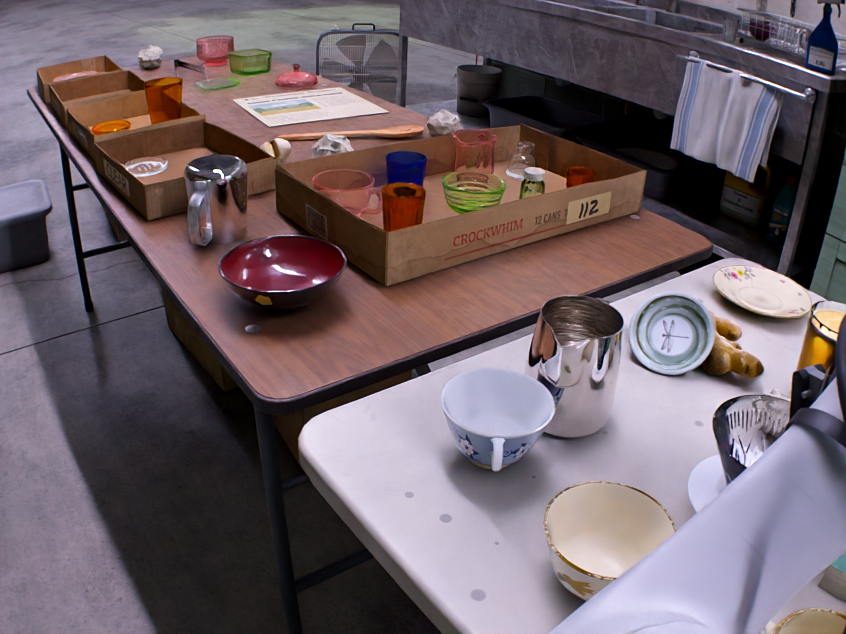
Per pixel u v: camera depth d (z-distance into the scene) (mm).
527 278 941
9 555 1350
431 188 1197
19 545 1380
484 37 3038
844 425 216
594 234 1076
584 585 468
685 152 2285
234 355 761
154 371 1974
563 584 492
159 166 1264
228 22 8010
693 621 213
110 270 2486
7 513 1455
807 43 2027
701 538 230
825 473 219
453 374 749
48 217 2896
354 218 912
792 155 2035
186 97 1735
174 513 1520
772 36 2363
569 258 999
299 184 1015
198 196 937
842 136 2437
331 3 9729
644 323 795
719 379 757
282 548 1062
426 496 595
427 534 559
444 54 6284
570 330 699
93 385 1900
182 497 1564
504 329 846
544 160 1304
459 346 812
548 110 3521
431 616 514
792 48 2209
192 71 2021
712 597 224
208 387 1925
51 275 2441
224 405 1862
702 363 783
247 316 830
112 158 1149
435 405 703
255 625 1284
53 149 3736
